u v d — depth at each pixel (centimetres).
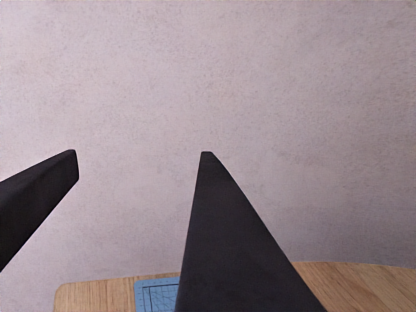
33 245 72.9
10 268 77.5
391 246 65.8
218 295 6.1
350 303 50.3
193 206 9.6
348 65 48.8
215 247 7.5
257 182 60.6
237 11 45.8
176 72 50.8
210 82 51.3
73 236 70.7
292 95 51.6
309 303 5.9
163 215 66.1
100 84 52.5
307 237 66.8
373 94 50.9
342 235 65.7
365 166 57.4
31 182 12.7
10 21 48.3
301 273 53.9
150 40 48.5
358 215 62.9
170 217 66.3
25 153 60.3
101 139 57.8
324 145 55.8
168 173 60.7
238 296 6.1
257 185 60.9
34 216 12.7
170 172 60.6
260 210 64.0
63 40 49.3
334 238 66.3
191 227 8.5
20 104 55.2
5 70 52.2
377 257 67.5
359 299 50.6
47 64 51.3
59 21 47.9
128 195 64.0
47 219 68.6
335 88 50.7
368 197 60.6
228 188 10.4
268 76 50.3
